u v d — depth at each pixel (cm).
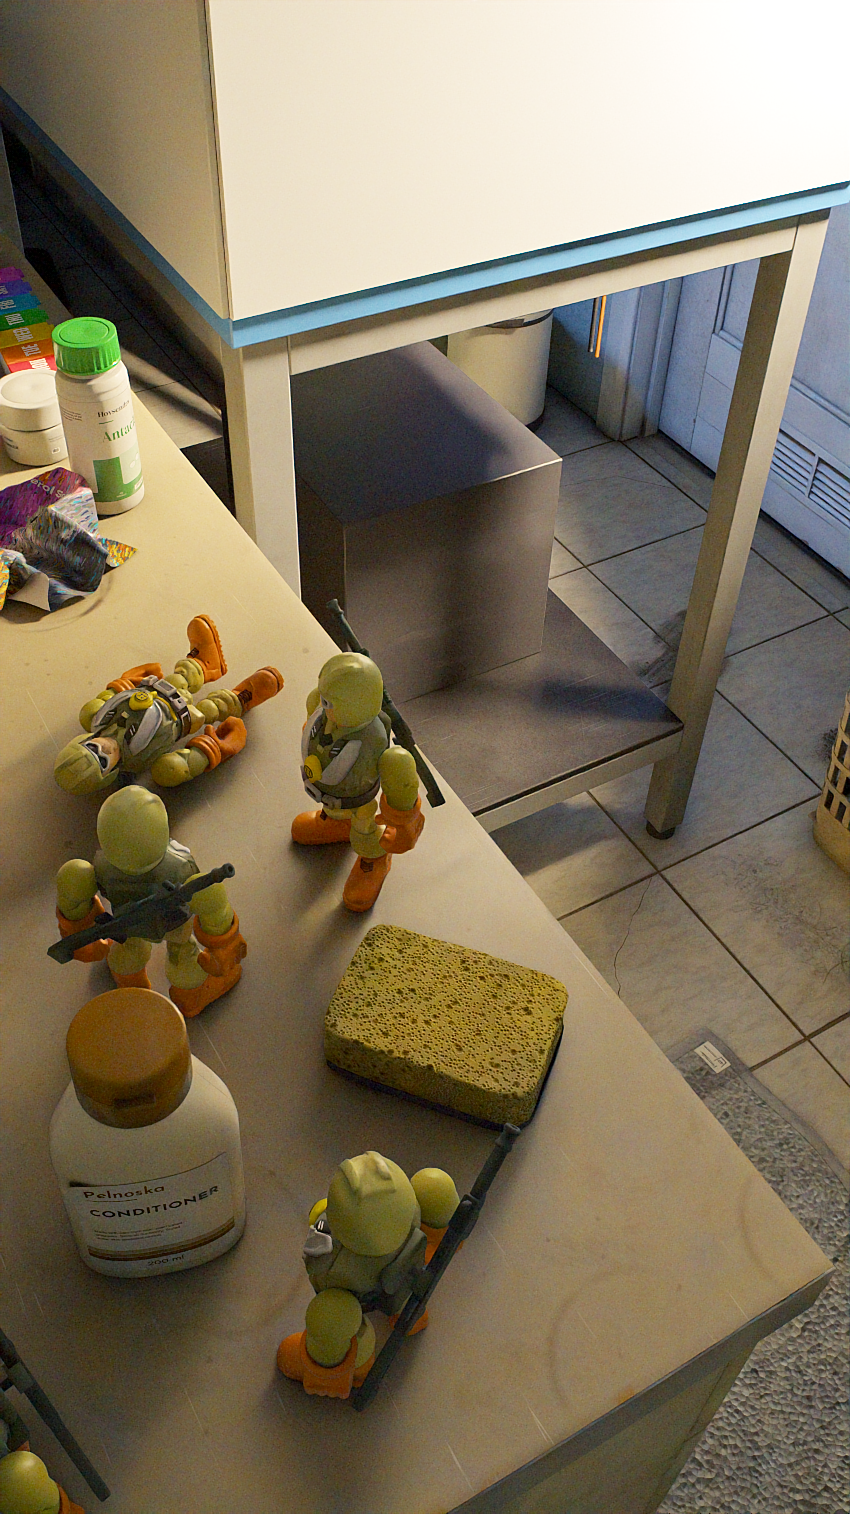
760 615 216.7
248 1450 45.3
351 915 61.9
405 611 155.7
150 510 84.3
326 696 55.7
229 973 58.3
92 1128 42.2
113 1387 46.7
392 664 160.7
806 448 221.9
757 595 220.4
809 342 212.4
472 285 103.9
